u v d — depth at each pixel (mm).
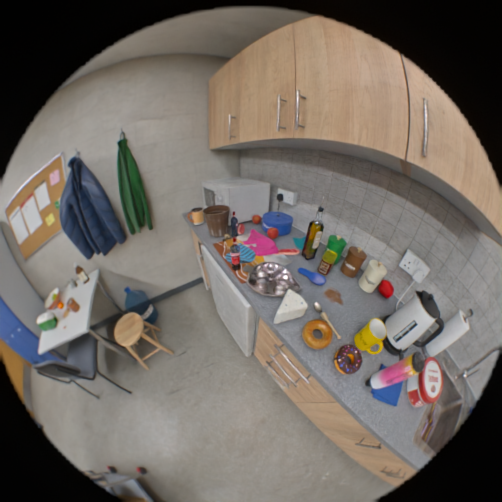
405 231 400
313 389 453
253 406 833
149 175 834
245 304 596
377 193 453
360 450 212
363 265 659
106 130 382
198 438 582
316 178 694
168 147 780
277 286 582
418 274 353
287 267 673
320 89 197
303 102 275
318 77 162
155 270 1341
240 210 934
